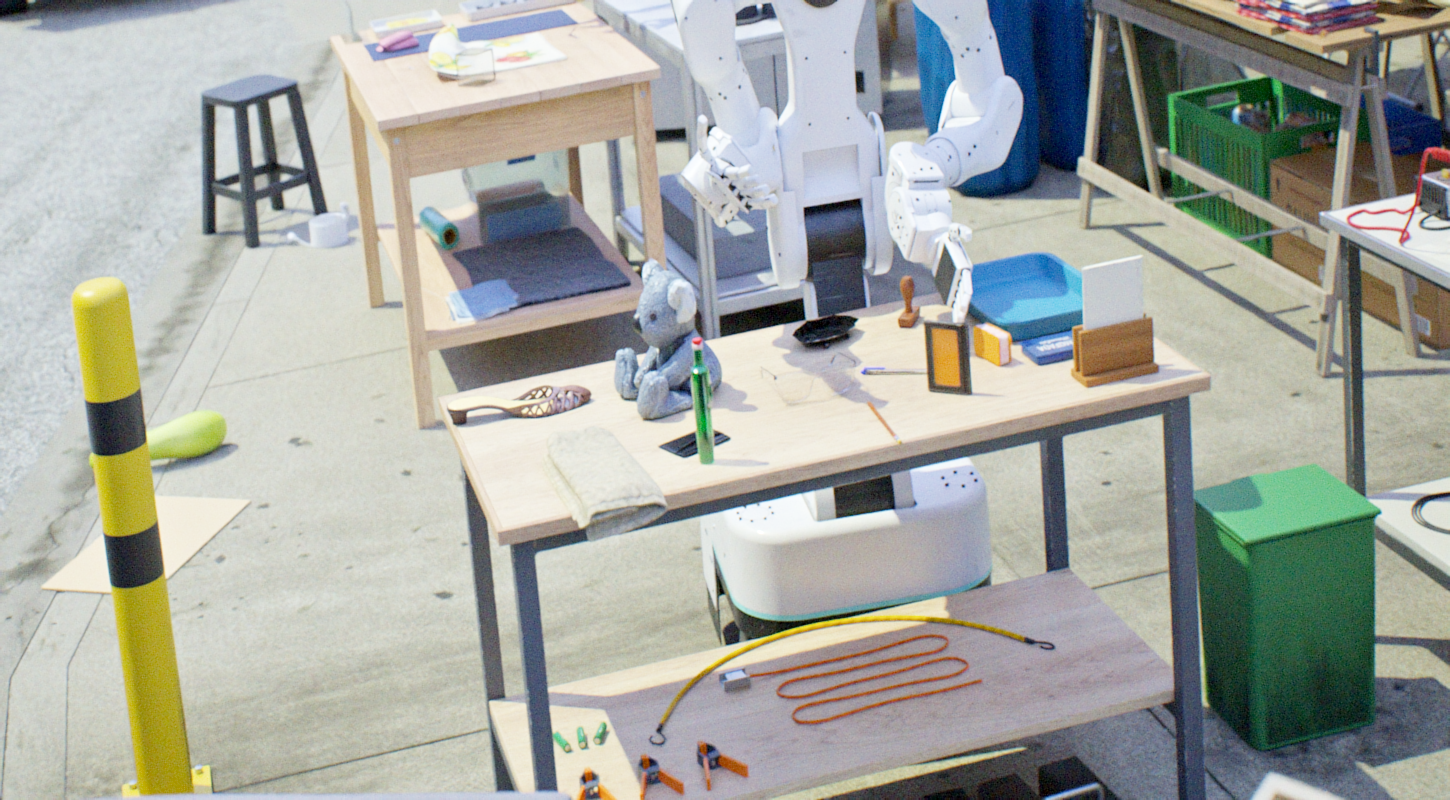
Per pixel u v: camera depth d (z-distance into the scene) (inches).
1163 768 157.71
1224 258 254.27
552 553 205.65
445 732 177.13
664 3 264.91
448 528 214.28
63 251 327.37
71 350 282.76
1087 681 148.32
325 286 292.95
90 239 331.50
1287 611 155.97
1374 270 224.62
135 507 166.28
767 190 142.73
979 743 143.85
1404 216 162.17
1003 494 203.79
